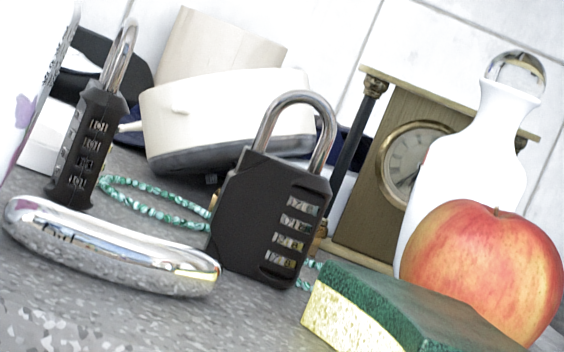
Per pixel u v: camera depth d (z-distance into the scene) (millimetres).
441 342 323
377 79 576
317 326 386
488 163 485
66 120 490
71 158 421
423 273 434
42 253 338
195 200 574
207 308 362
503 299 421
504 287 421
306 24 908
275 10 902
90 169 426
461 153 493
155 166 586
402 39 921
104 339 291
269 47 810
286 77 574
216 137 557
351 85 922
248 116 559
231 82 559
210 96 558
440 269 429
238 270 433
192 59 804
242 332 350
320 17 908
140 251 341
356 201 590
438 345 322
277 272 435
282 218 432
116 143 669
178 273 348
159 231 456
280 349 348
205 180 666
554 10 935
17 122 321
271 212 431
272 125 430
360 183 588
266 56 812
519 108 494
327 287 386
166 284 348
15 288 299
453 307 395
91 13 882
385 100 928
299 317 403
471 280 423
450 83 934
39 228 335
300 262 435
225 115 557
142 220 464
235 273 434
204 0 892
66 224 335
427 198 501
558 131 956
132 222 452
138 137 716
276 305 408
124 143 660
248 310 382
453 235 429
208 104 558
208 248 432
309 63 914
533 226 434
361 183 588
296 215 432
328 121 431
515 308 422
